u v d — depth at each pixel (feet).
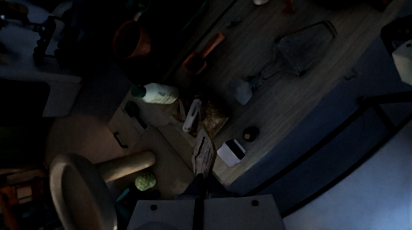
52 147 8.665
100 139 6.841
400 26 0.624
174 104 2.348
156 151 3.162
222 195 0.636
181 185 3.000
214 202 0.577
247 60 1.999
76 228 1.938
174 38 2.102
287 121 1.865
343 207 1.632
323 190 1.780
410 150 1.363
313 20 1.716
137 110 4.178
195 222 0.481
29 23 5.095
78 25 4.037
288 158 4.366
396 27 0.646
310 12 1.721
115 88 6.426
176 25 2.302
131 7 2.500
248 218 0.505
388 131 3.438
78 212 1.932
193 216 0.525
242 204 0.560
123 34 2.249
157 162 3.163
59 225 4.698
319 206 1.730
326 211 1.700
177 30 2.297
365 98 3.416
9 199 5.556
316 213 1.740
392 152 1.444
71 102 7.393
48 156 8.967
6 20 4.342
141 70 2.523
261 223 0.483
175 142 3.332
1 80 4.232
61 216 1.929
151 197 3.254
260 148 1.974
